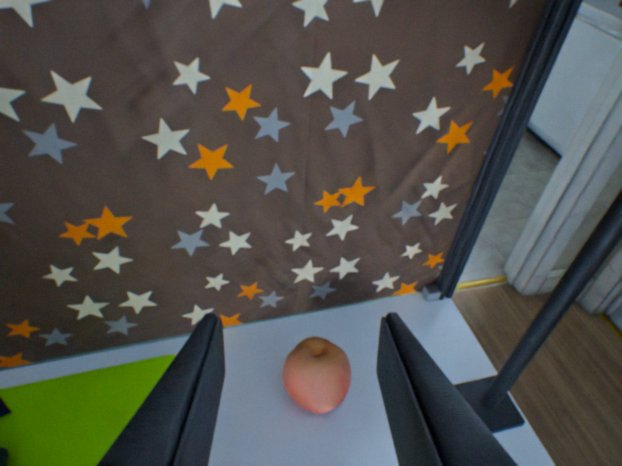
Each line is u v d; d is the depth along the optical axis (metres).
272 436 0.496
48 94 0.340
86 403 0.509
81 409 0.503
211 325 0.108
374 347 0.585
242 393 0.530
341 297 0.613
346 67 0.386
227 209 0.458
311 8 0.346
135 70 0.344
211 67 0.357
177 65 0.349
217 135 0.399
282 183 0.454
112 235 0.443
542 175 2.399
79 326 0.519
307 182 0.461
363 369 0.561
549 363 1.569
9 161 0.367
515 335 1.646
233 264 0.515
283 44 0.359
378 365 0.117
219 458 0.477
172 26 0.330
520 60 0.427
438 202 0.533
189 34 0.336
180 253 0.483
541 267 1.673
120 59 0.336
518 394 1.478
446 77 0.419
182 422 0.080
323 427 0.506
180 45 0.340
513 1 0.385
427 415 0.082
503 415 0.516
